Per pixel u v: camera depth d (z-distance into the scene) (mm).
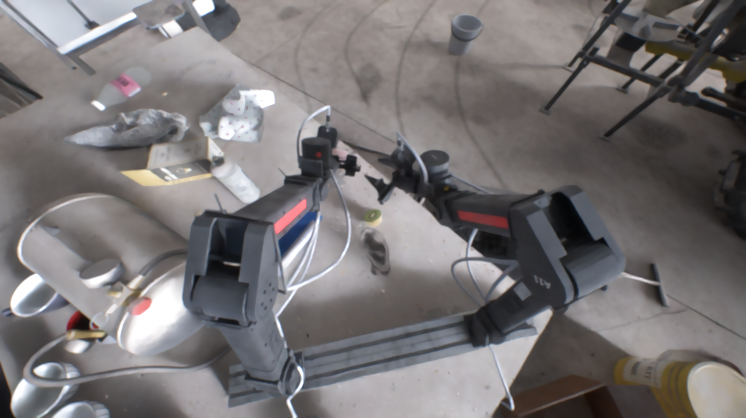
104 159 834
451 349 569
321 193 486
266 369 379
